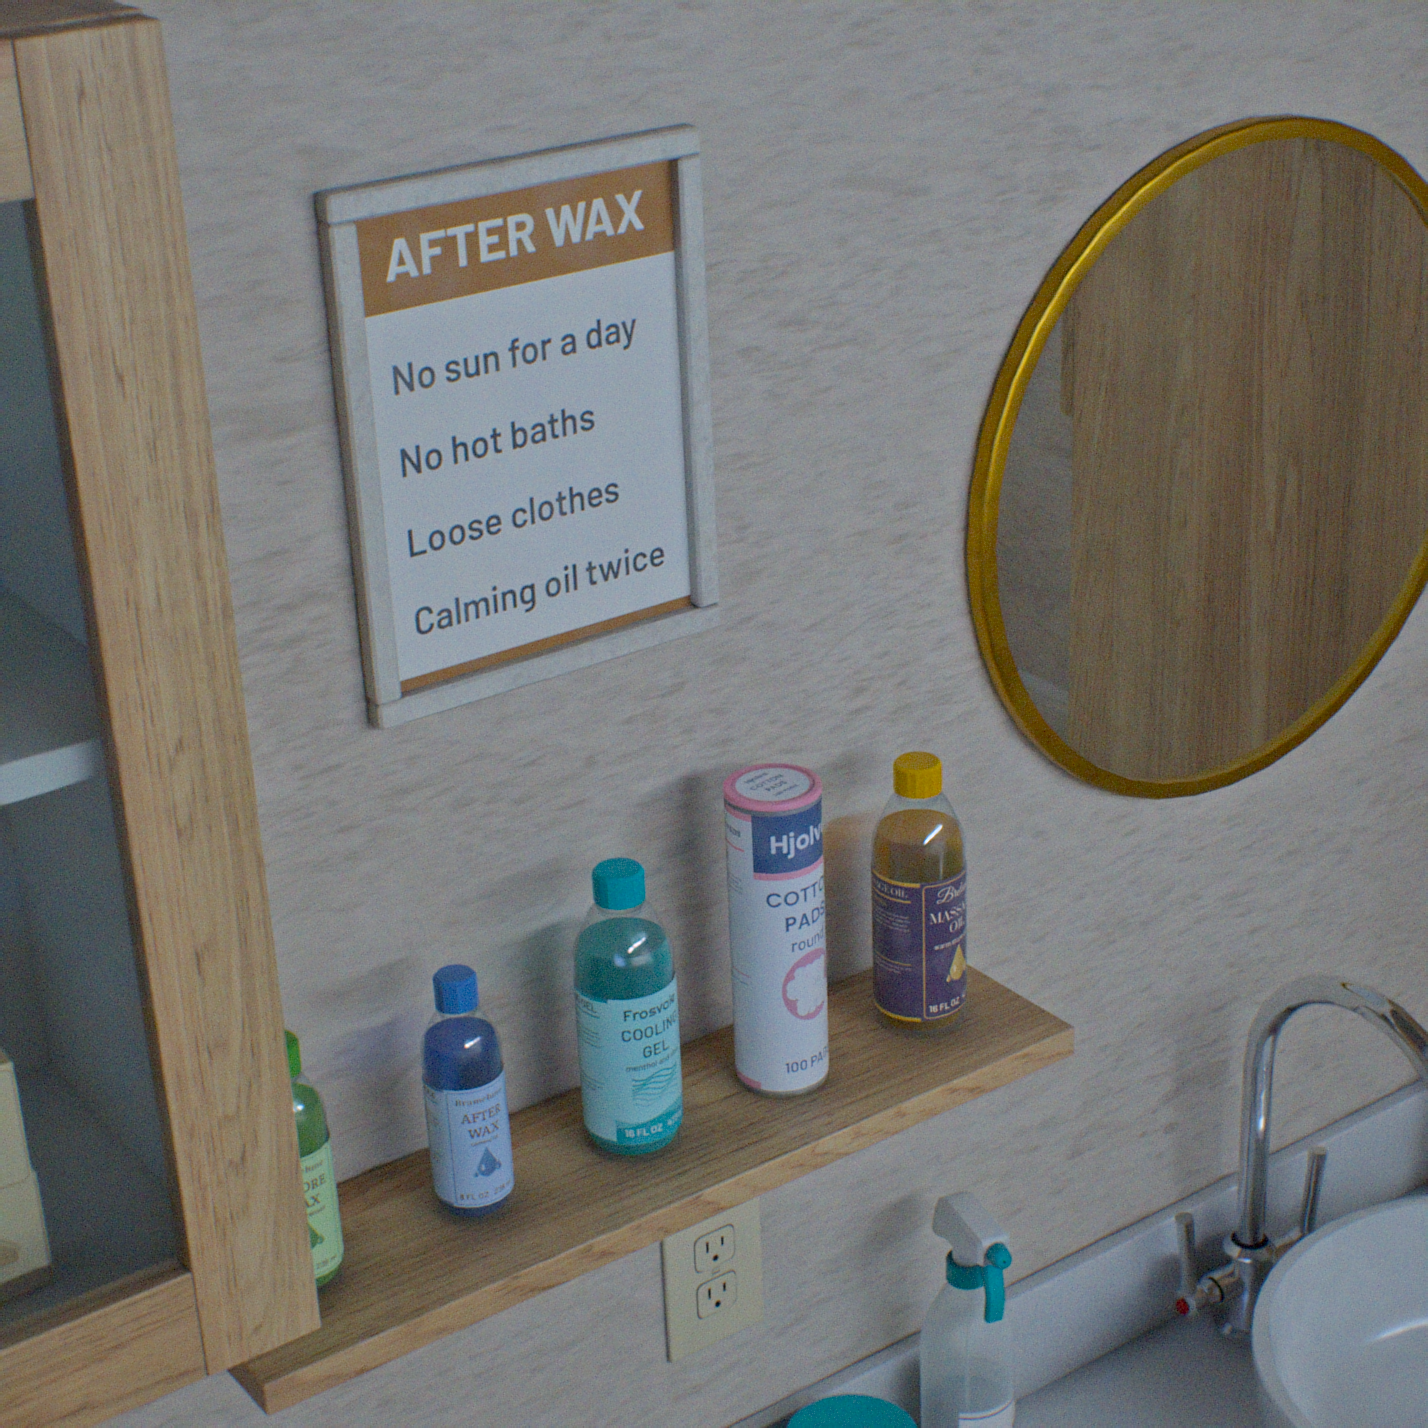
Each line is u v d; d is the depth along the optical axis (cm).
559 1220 159.2
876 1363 197.7
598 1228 158.3
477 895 163.4
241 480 144.8
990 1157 200.0
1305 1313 202.7
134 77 102.4
